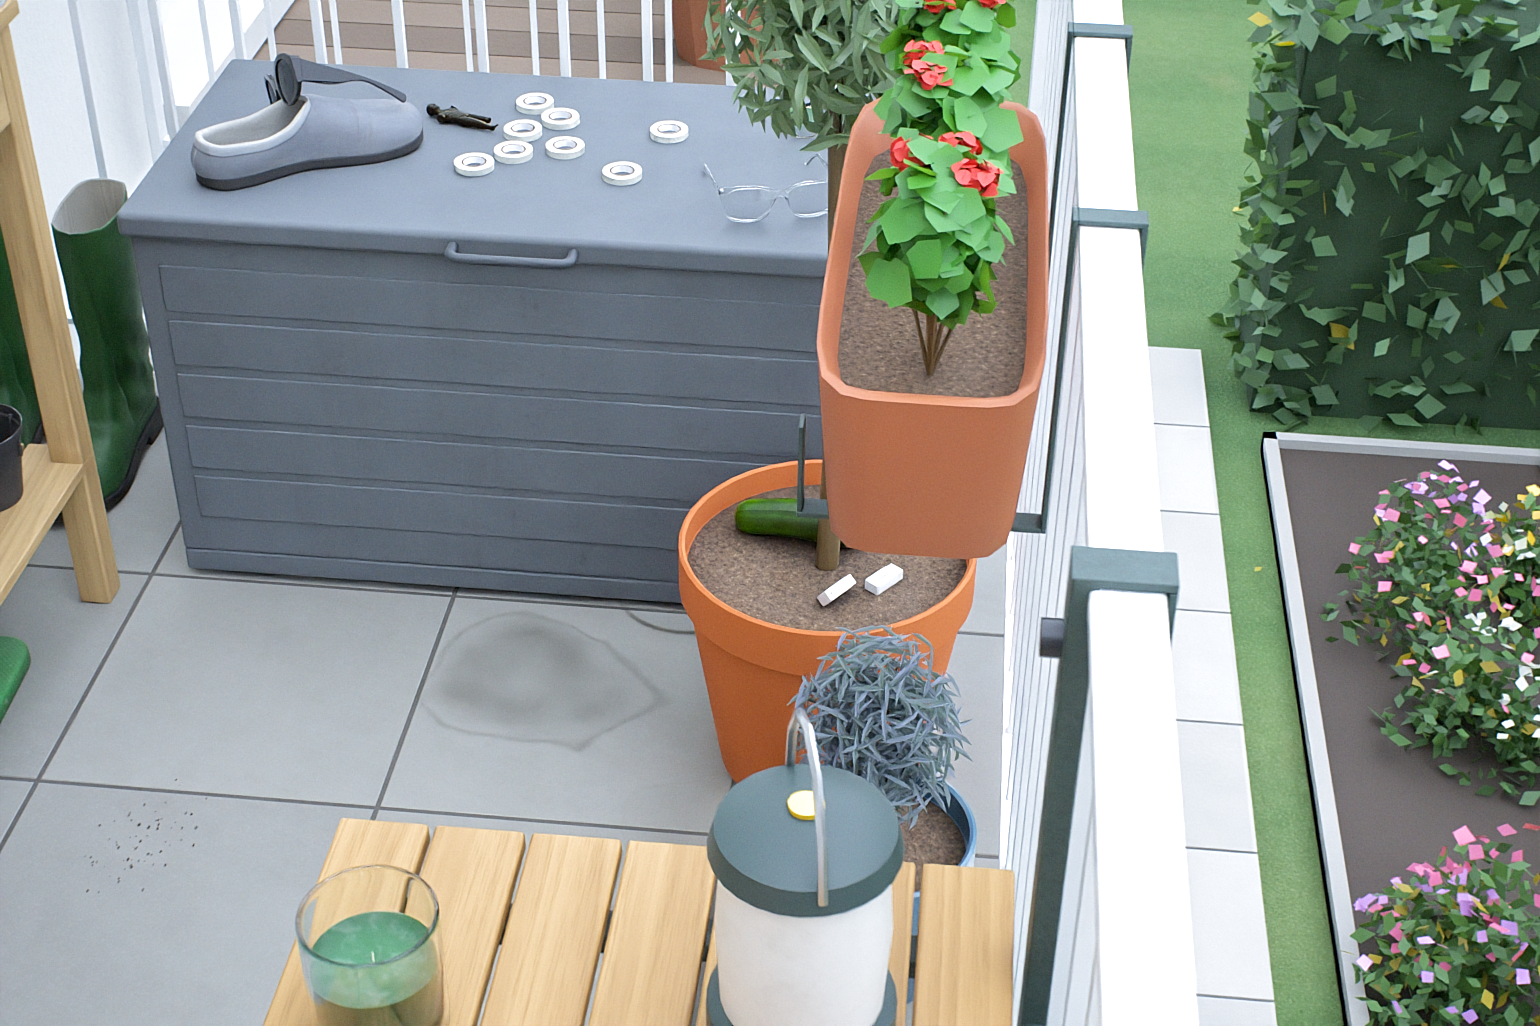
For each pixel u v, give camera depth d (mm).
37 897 2382
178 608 2800
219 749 2582
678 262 2499
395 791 2527
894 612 2371
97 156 3041
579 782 2543
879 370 1566
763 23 2115
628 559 2768
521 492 2724
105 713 2632
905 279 1458
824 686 2069
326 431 2701
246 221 2528
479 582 2813
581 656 2732
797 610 2372
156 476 3042
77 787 2525
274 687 2675
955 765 2575
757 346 2566
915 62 1578
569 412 2645
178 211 2543
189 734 2603
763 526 2459
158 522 2953
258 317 2615
